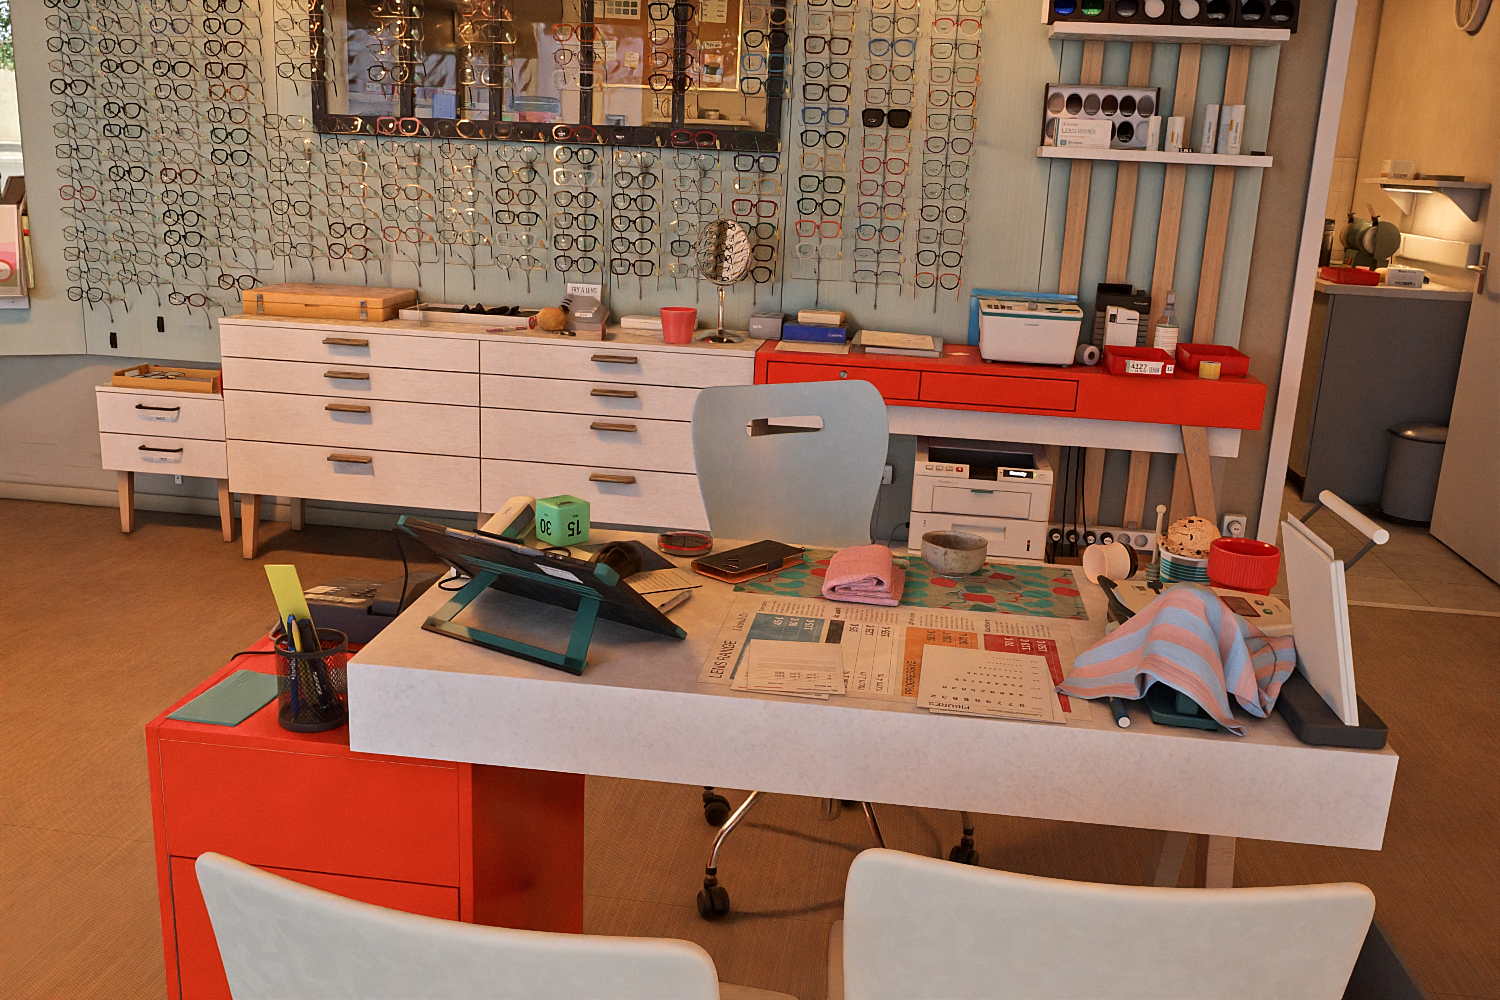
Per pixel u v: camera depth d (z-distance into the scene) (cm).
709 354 373.2
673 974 89.7
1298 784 132.8
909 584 177.1
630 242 396.3
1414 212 588.9
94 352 445.1
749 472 245.1
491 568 154.5
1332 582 128.3
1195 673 132.9
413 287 423.4
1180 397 355.1
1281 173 382.2
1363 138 666.6
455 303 422.8
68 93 423.5
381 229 418.3
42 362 453.8
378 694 143.2
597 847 252.4
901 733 136.7
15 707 301.1
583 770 142.4
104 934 217.9
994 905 100.9
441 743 143.7
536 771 174.9
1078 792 135.9
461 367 383.4
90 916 222.7
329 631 154.6
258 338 390.1
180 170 422.9
